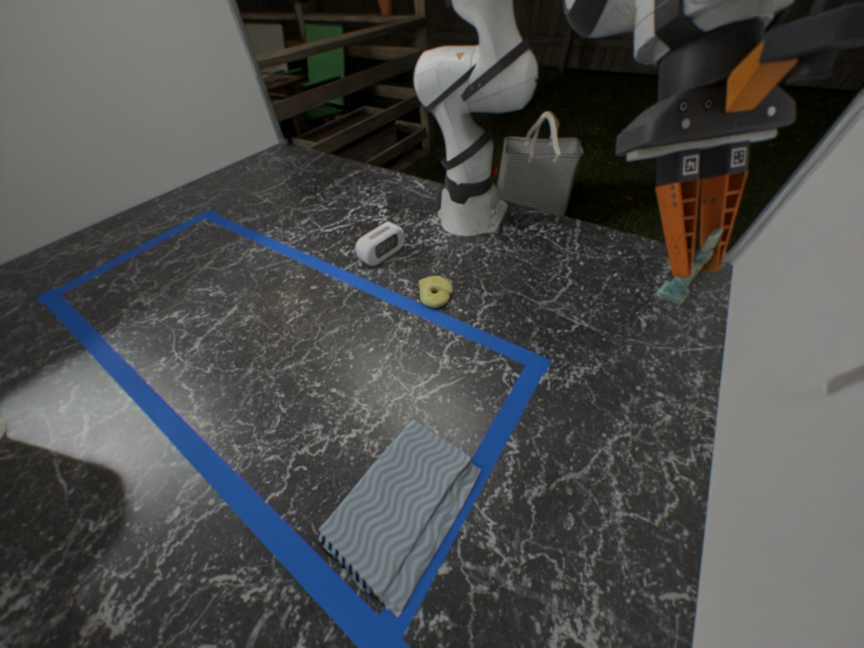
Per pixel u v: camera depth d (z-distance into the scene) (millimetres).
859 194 435
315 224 957
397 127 3220
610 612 373
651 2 217
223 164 1260
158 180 1112
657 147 233
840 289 387
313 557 422
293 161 1270
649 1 218
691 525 425
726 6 198
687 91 216
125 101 971
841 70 3571
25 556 438
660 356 598
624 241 831
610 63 4566
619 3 273
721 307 669
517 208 961
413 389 578
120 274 843
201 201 1088
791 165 2629
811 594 261
